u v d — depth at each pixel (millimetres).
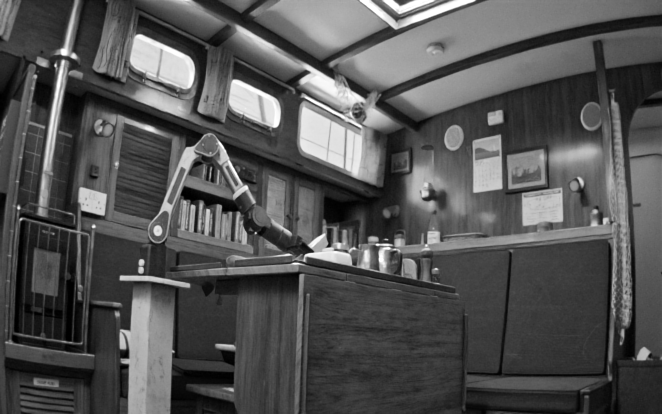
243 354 1425
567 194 2946
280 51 2758
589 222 2828
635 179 3617
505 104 3313
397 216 3765
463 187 3439
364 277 1474
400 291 1568
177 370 1852
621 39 2516
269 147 3034
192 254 2634
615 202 2415
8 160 1603
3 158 1584
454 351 1805
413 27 2619
